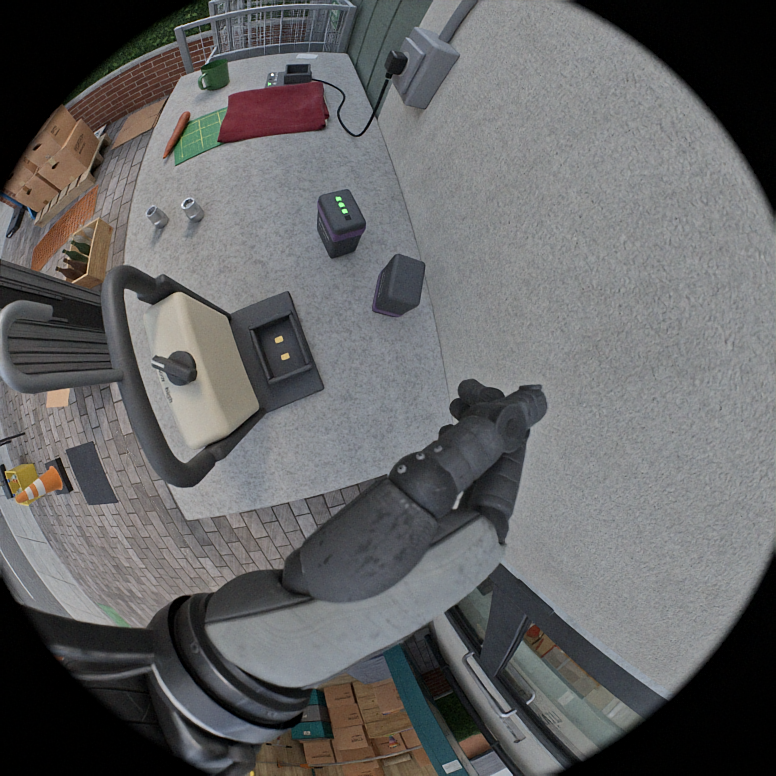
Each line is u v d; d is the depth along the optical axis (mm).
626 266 104
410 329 404
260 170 290
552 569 221
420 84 155
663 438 97
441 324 405
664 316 86
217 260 296
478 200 225
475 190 221
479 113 146
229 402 194
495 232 224
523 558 286
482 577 50
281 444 356
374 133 340
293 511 1149
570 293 165
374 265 375
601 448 161
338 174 335
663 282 79
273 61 206
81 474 654
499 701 311
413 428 422
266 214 310
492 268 251
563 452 210
